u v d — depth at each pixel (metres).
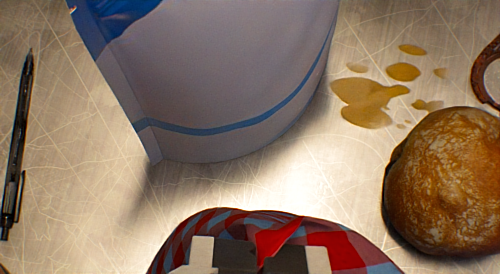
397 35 0.578
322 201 0.537
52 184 0.538
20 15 0.579
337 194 0.539
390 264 0.188
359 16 0.583
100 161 0.544
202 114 0.453
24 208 0.533
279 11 0.406
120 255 0.523
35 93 0.560
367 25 0.580
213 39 0.388
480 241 0.488
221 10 0.374
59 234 0.527
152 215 0.532
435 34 0.579
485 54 0.573
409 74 0.567
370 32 0.579
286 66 0.458
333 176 0.543
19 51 0.570
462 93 0.564
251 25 0.398
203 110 0.449
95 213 0.532
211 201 0.536
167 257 0.275
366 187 0.541
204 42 0.386
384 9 0.585
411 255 0.526
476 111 0.509
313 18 0.444
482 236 0.486
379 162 0.546
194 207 0.534
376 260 0.186
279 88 0.474
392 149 0.550
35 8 0.581
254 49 0.416
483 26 0.581
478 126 0.496
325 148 0.549
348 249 0.185
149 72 0.394
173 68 0.394
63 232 0.528
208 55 0.397
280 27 0.418
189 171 0.543
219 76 0.420
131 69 0.388
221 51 0.401
